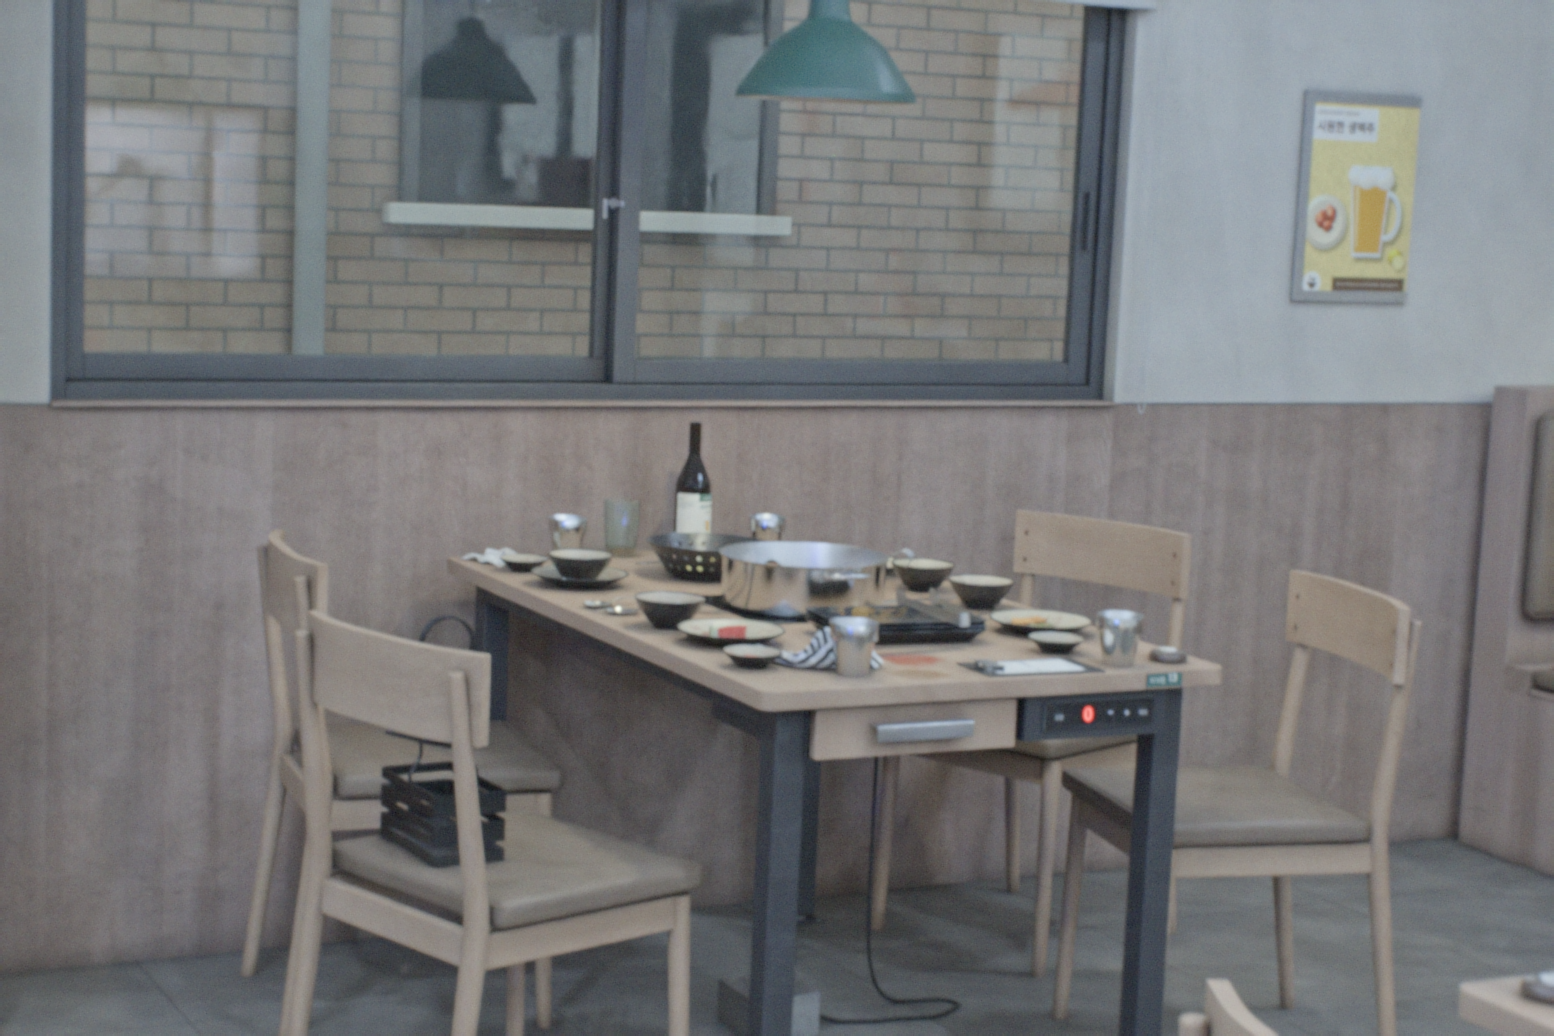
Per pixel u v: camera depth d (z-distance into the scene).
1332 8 5.767
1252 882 5.748
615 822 5.257
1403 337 5.977
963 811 5.621
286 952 4.945
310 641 3.870
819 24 4.377
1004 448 5.545
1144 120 5.590
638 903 3.886
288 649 4.906
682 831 5.326
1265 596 5.902
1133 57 5.564
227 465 4.808
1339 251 5.855
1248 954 5.208
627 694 5.230
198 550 4.805
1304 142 5.769
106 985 4.709
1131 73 5.572
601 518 5.154
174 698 4.823
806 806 5.256
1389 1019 4.481
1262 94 5.715
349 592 4.944
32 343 4.624
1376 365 5.954
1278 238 5.786
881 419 5.403
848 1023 4.677
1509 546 6.013
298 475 4.870
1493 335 6.093
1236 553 5.851
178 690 4.824
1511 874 5.918
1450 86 5.940
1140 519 5.723
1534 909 5.635
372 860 3.906
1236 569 5.856
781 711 3.868
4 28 4.533
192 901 4.890
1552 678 5.909
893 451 5.426
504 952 3.719
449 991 4.757
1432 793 6.198
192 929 4.897
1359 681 6.055
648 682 5.247
